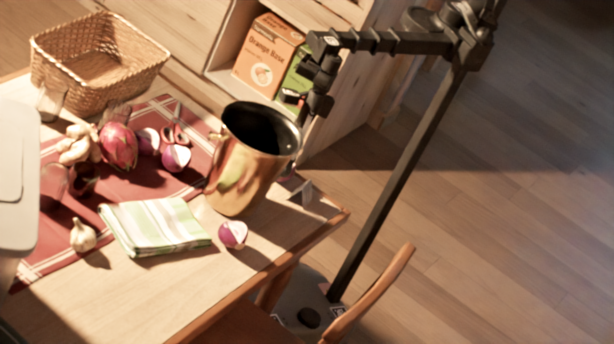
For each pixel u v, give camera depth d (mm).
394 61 4951
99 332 2555
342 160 4860
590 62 6532
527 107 5839
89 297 2623
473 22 3150
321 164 4780
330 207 3223
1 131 2362
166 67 4892
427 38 3309
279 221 3090
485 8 3126
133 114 3204
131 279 2717
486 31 3137
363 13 4293
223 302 2775
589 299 4771
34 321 2509
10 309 2509
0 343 2428
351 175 4802
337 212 3218
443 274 4526
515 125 5651
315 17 4510
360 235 3754
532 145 5565
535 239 4957
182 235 2877
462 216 4881
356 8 4414
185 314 2697
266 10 4873
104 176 2959
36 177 2297
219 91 4809
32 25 4755
